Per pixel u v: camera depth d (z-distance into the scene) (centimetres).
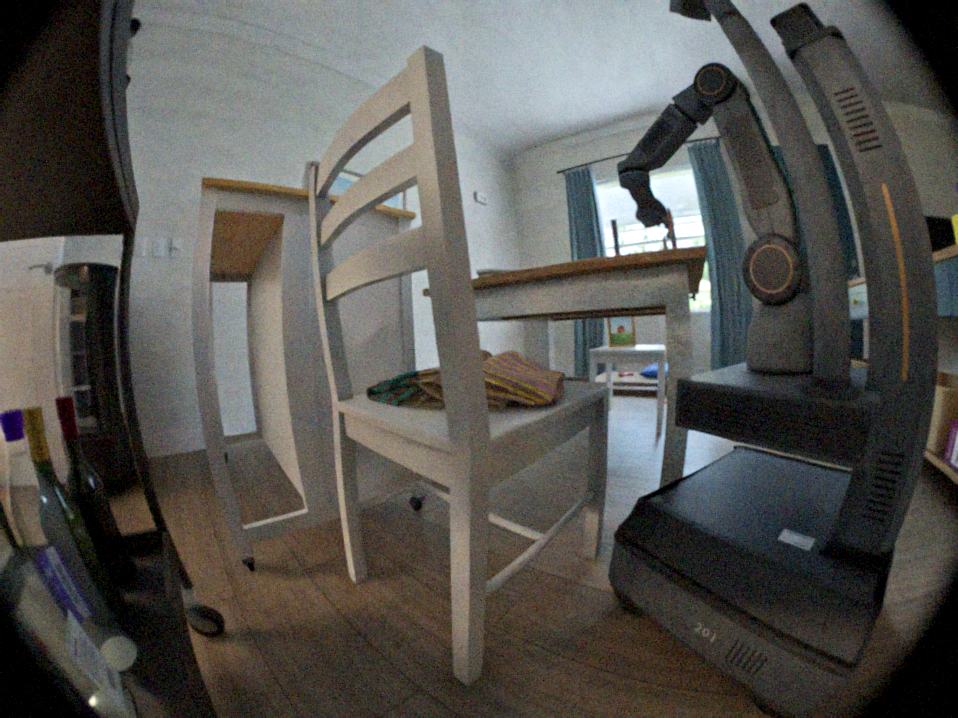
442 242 30.7
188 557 50.8
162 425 115.6
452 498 34.6
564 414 47.5
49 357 51.9
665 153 54.5
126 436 74.3
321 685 28.0
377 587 57.0
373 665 34.9
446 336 32.6
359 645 39.3
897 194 9.3
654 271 67.0
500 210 371.1
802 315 30.4
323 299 56.4
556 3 136.8
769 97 19.5
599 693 26.4
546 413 44.1
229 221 68.3
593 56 190.8
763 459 49.3
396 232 87.3
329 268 57.2
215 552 57.0
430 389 51.0
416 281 266.6
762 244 35.3
